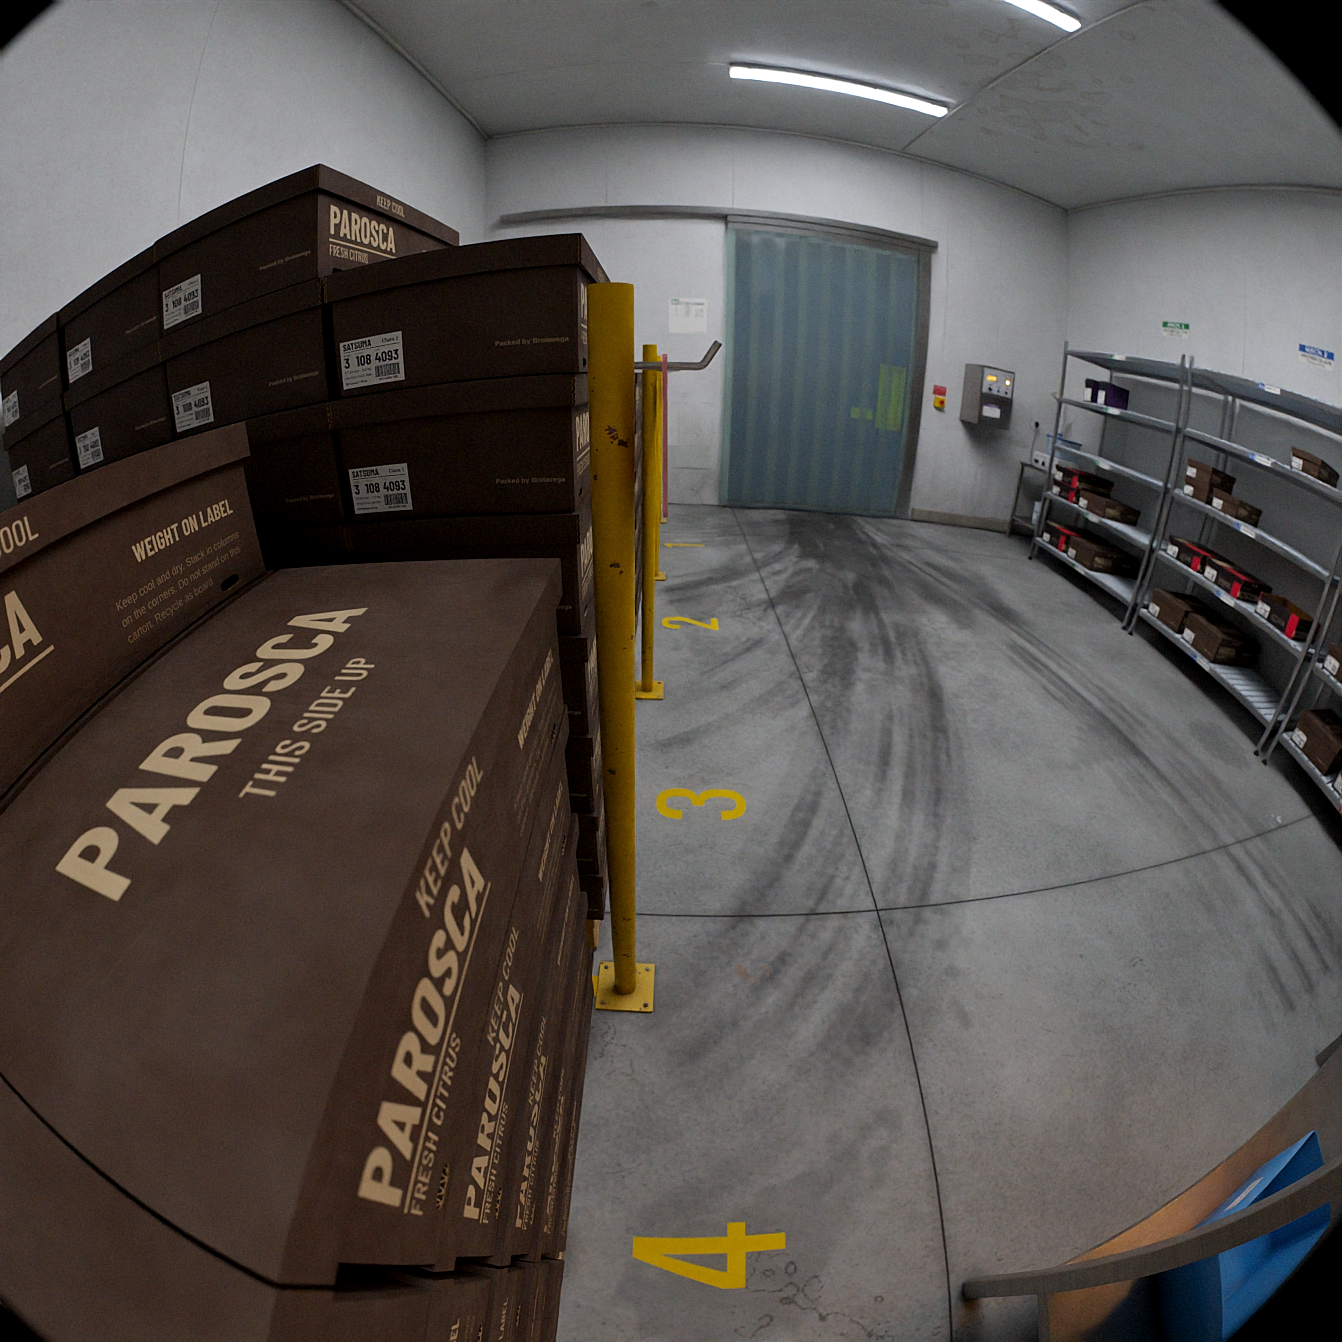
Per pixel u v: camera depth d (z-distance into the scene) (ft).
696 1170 2.322
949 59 4.040
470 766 0.867
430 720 0.909
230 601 1.424
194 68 1.564
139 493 0.986
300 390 1.791
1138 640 8.266
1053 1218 1.472
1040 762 5.369
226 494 1.361
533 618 1.295
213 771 0.764
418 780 0.778
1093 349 9.845
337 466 1.981
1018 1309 0.971
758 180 9.930
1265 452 5.057
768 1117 2.599
